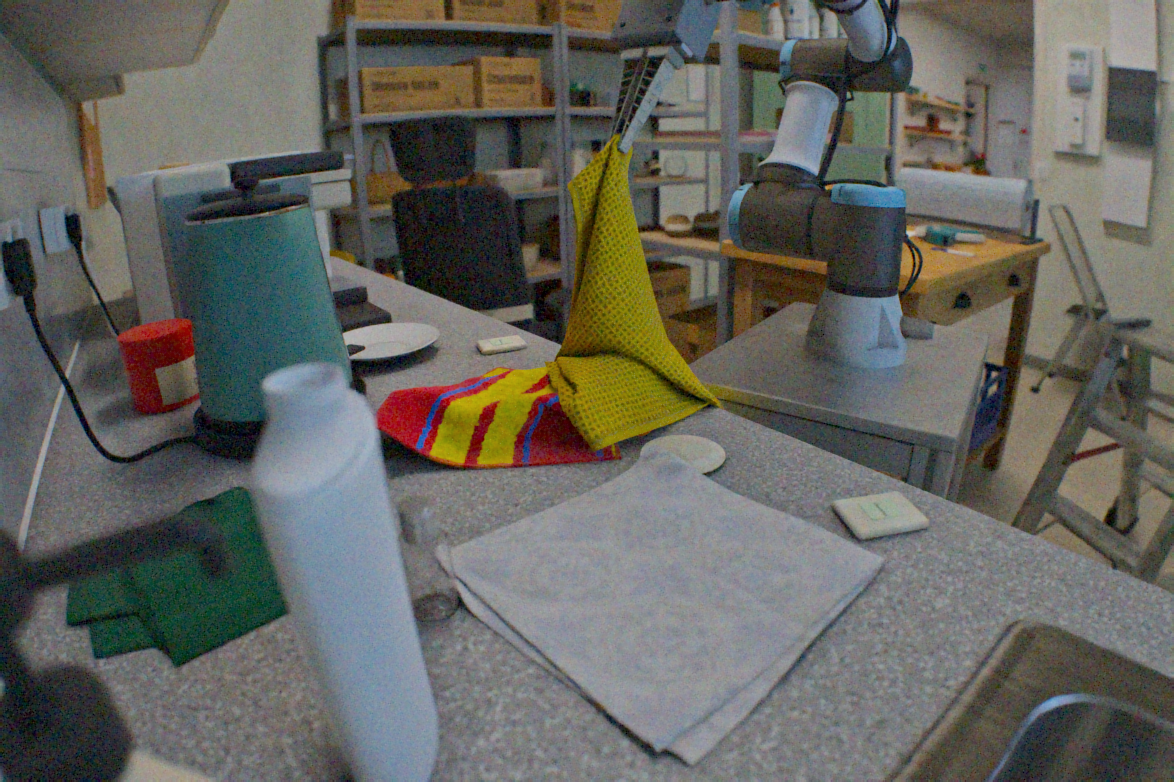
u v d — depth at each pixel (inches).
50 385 25.55
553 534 16.73
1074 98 103.37
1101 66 96.60
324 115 103.06
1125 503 65.61
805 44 31.14
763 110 157.46
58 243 29.76
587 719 11.18
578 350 24.44
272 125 99.36
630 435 21.54
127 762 4.38
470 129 69.29
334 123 99.41
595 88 137.18
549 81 129.81
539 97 113.57
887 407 24.34
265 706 11.12
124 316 43.47
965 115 322.14
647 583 14.72
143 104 84.94
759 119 158.97
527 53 124.76
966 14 211.26
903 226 27.54
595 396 21.43
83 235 33.02
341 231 112.66
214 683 11.54
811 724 10.71
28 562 3.87
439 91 100.02
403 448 21.96
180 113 89.19
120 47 35.23
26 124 26.49
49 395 24.88
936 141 241.96
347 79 90.04
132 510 17.77
